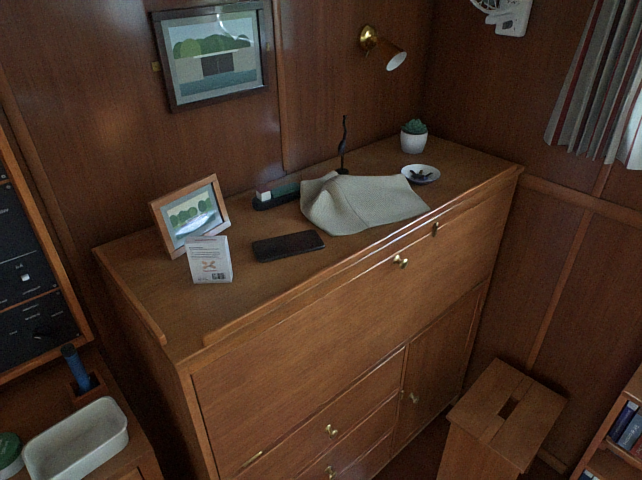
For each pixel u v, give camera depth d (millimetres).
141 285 863
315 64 1165
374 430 1420
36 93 785
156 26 854
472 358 1835
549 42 1156
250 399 892
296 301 837
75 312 927
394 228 1020
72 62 801
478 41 1301
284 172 1255
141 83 896
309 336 936
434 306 1312
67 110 829
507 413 1636
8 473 813
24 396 970
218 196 992
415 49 1399
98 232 969
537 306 1494
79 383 918
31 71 767
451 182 1208
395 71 1382
